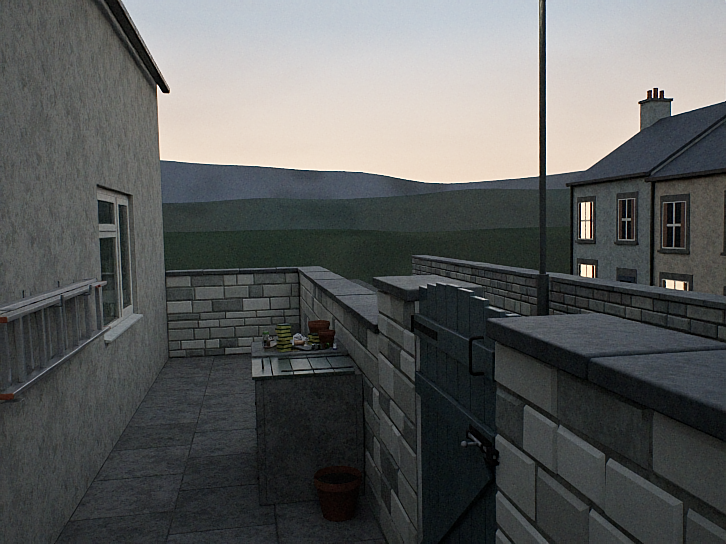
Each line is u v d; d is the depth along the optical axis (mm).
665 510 1067
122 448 4928
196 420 5618
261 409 3809
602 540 1267
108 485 4210
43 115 3495
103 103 5006
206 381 7070
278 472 3853
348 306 4300
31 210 3248
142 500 3963
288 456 3857
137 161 6498
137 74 6680
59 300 3194
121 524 3642
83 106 4376
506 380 1712
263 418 3815
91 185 4528
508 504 1746
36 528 3168
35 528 3153
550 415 1493
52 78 3683
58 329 3260
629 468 1185
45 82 3550
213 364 7965
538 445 1537
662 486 1091
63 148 3859
